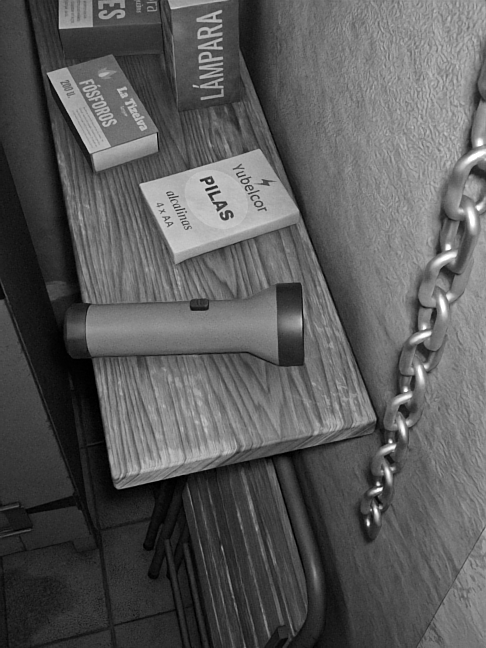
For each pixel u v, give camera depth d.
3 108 1.442
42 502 1.575
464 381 0.475
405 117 0.485
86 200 0.780
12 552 1.721
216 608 1.308
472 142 0.332
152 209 0.753
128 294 0.721
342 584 0.925
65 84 0.827
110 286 0.726
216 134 0.828
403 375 0.469
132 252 0.746
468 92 0.403
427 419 0.548
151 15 0.871
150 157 0.810
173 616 1.779
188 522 1.443
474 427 0.474
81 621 1.774
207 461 0.642
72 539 1.734
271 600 1.057
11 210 1.414
